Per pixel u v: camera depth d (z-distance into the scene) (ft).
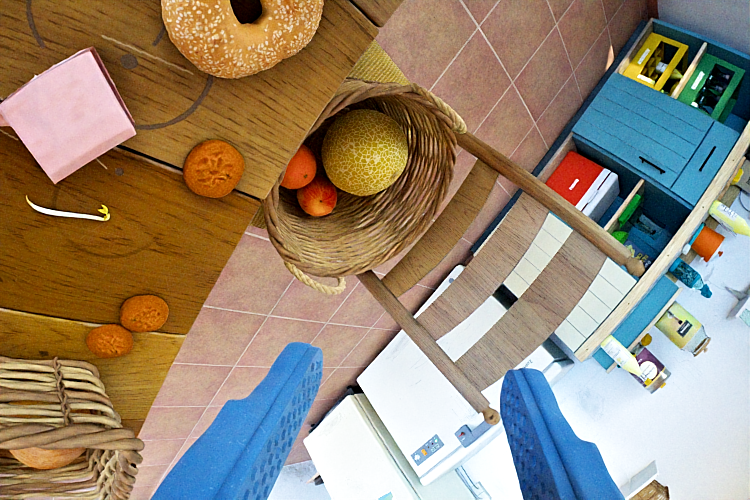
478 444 5.467
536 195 1.896
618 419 5.563
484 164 2.145
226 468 0.187
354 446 6.940
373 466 6.521
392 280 2.402
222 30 0.505
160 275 0.830
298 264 1.707
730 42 4.005
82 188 0.601
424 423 6.219
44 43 0.415
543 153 6.128
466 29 3.649
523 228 1.985
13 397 0.600
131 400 1.039
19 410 0.586
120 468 0.791
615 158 5.170
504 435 6.947
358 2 0.666
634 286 4.553
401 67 3.588
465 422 5.725
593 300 4.948
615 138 5.161
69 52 0.449
